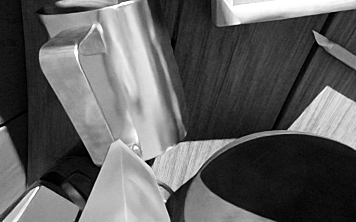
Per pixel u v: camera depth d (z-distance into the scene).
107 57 0.134
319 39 0.206
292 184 0.273
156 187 0.088
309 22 0.204
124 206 0.057
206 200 0.262
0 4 0.185
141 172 0.085
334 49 0.205
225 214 0.279
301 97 0.232
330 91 0.230
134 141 0.156
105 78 0.138
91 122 0.112
